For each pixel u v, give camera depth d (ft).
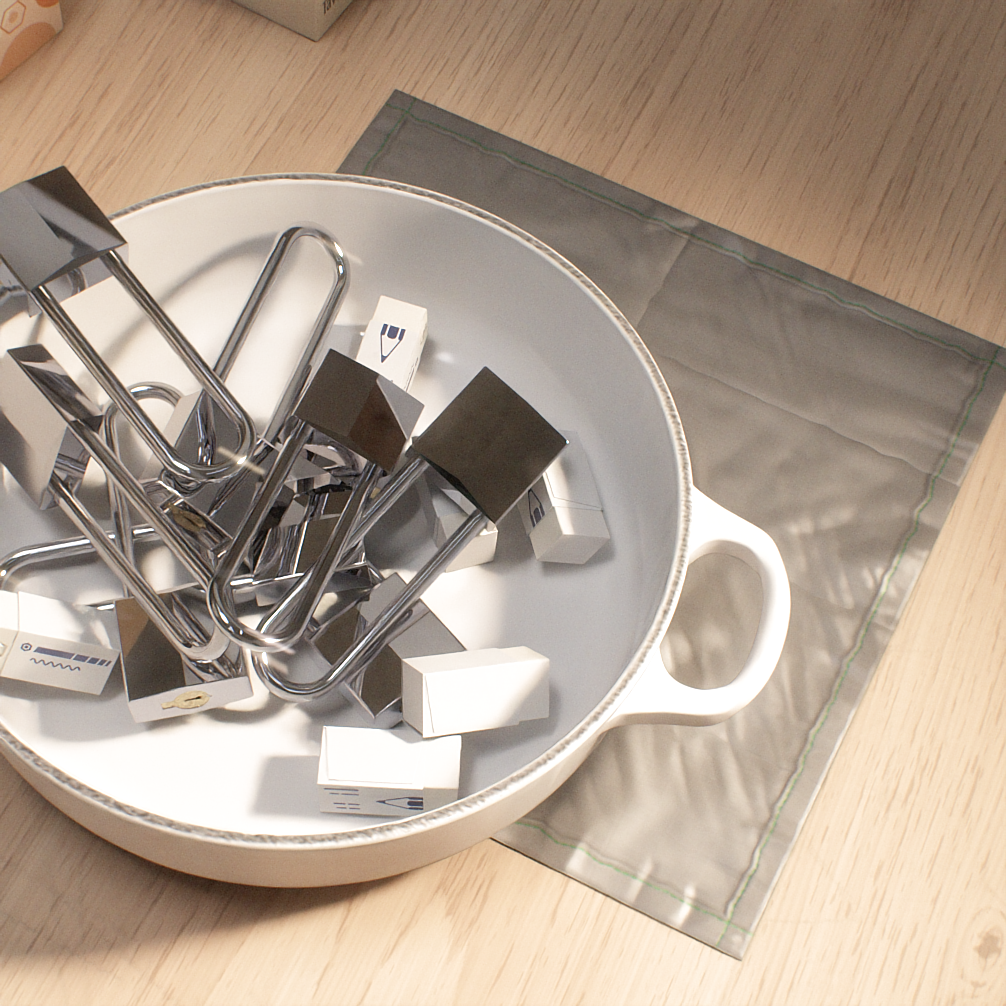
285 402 2.432
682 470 2.312
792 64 2.942
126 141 2.809
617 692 2.169
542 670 2.312
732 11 2.987
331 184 2.494
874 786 2.387
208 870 2.174
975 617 2.506
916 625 2.496
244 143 2.818
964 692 2.454
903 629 2.493
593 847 2.329
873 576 2.524
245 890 2.285
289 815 2.303
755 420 2.630
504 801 2.124
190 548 2.233
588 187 2.807
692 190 2.817
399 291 2.613
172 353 2.599
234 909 2.274
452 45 2.927
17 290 2.347
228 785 2.317
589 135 2.856
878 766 2.400
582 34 2.950
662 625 2.212
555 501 2.414
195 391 2.579
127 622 2.309
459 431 2.369
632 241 2.764
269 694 2.376
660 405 2.358
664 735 2.403
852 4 3.007
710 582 2.508
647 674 2.204
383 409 2.423
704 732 2.406
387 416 2.421
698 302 2.719
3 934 2.246
